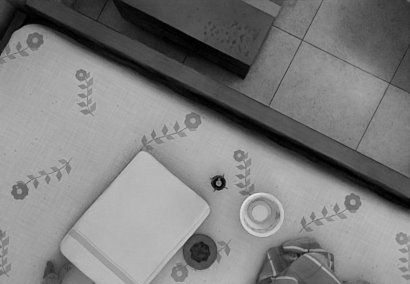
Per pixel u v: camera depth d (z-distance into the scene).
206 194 1.523
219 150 1.527
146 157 1.475
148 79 1.575
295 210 1.520
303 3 2.065
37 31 1.556
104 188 1.527
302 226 1.518
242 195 1.521
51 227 1.523
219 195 1.523
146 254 1.463
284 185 1.523
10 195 1.528
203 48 1.856
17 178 1.528
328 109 2.048
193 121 1.533
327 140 1.470
